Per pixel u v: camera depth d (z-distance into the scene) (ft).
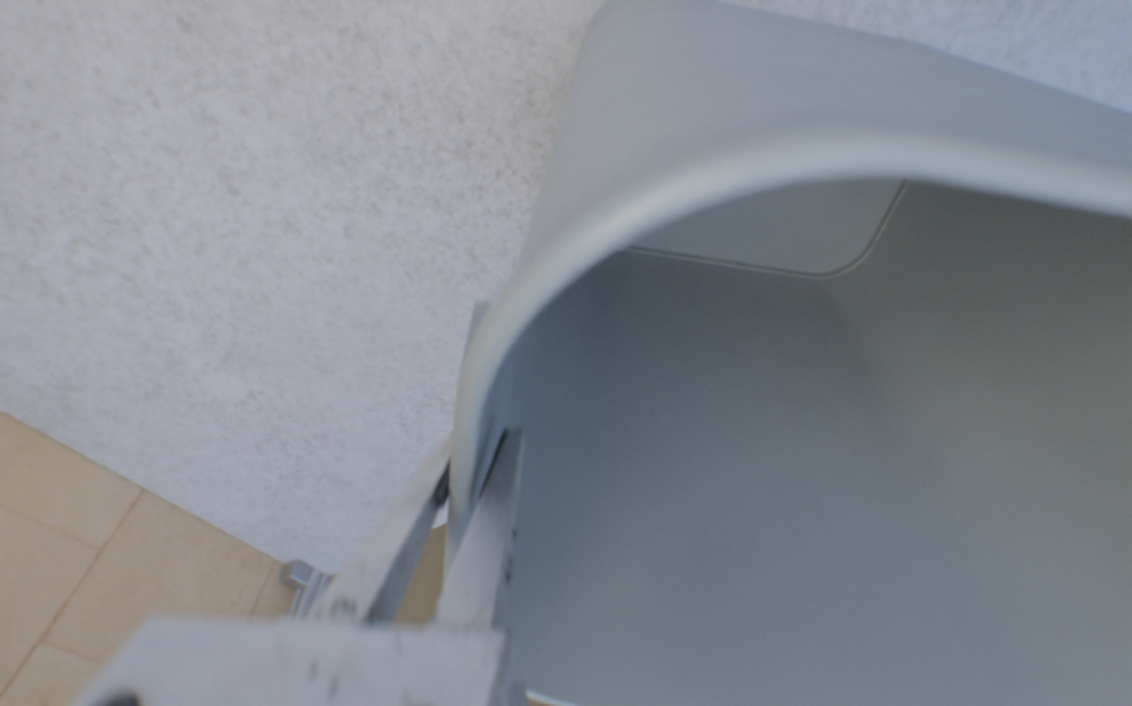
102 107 1.509
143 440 2.274
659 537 1.061
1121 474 1.058
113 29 1.399
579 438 1.177
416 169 1.627
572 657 0.868
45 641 1.981
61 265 1.791
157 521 2.440
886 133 0.340
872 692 0.927
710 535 1.083
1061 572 1.081
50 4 1.365
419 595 4.113
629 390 1.321
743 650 0.938
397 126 1.553
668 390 1.344
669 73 0.613
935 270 1.519
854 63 0.757
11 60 1.436
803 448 1.288
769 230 1.748
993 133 0.494
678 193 0.352
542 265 0.386
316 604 0.405
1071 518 1.113
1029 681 0.984
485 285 1.866
